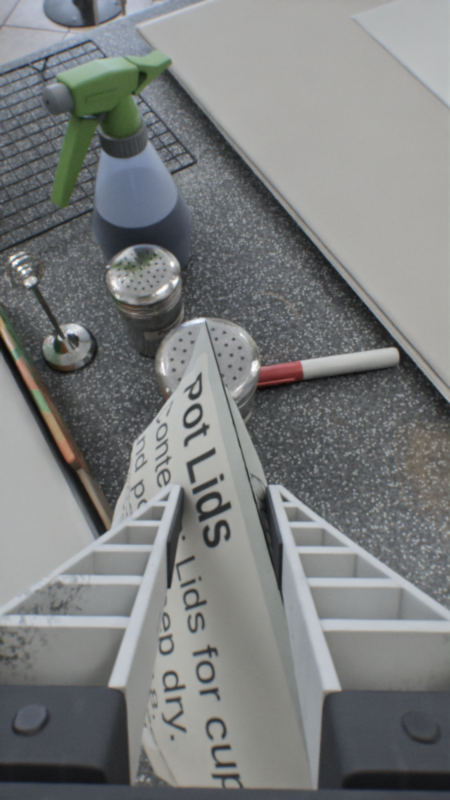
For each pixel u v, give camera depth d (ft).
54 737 0.209
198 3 2.190
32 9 7.348
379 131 1.805
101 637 0.285
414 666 0.285
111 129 1.205
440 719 0.218
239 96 1.908
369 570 0.359
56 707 0.224
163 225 1.424
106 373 1.482
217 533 0.487
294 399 1.429
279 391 1.441
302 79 1.940
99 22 6.934
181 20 2.128
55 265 1.659
